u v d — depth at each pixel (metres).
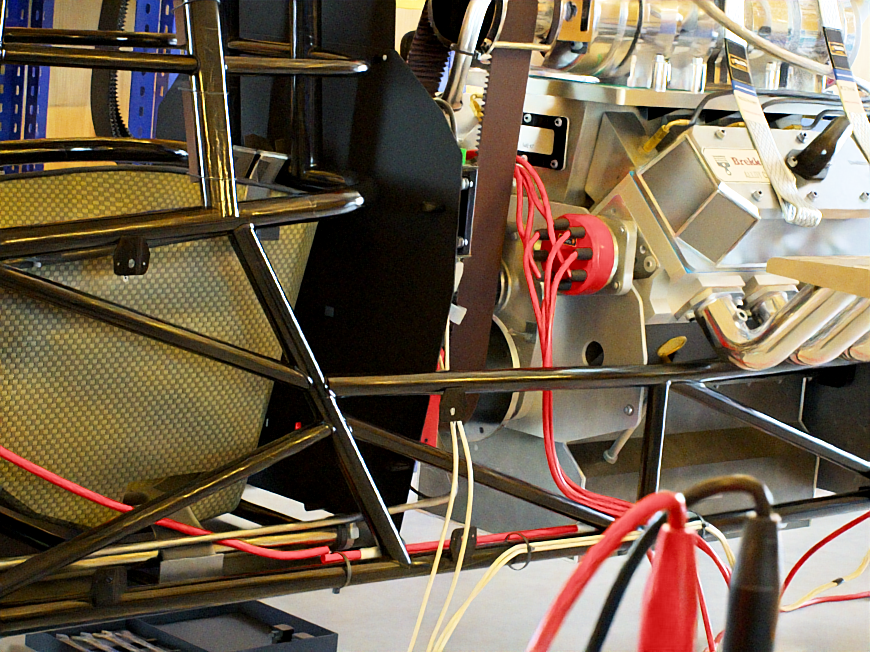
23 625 2.356
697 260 3.023
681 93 3.155
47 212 2.961
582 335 3.110
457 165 2.698
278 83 2.945
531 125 3.204
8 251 2.263
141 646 3.481
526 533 2.916
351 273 2.849
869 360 3.192
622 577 0.460
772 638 0.442
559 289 2.994
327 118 2.874
